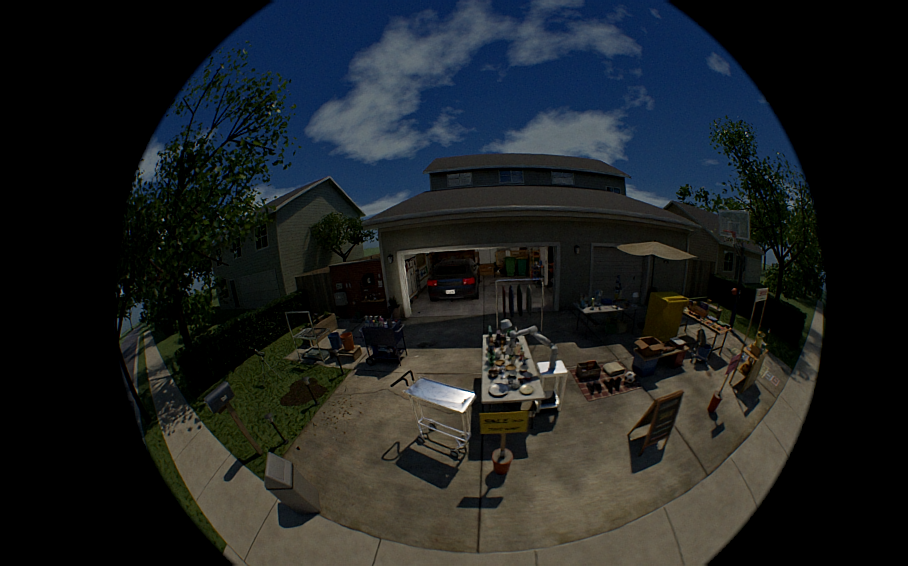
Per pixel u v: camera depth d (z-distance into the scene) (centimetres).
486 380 277.6
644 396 273.8
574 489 163.7
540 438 249.3
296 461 184.5
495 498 171.5
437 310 787.6
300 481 128.7
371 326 433.6
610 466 178.1
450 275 801.7
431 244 664.2
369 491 172.0
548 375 273.7
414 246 668.4
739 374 198.3
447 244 662.3
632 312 620.7
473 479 198.9
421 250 667.8
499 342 376.9
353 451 228.3
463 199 762.2
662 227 583.6
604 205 621.4
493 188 1111.7
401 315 738.8
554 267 678.2
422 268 1097.4
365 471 199.8
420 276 1065.3
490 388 257.3
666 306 341.6
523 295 898.6
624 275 671.1
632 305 479.8
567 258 649.4
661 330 370.9
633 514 103.4
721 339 337.2
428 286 812.0
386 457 226.8
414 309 813.6
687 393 238.1
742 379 181.4
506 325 369.4
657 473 138.1
